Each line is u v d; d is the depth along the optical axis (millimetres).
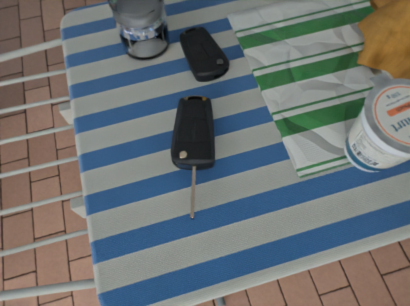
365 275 1098
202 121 328
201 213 307
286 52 381
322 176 319
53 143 1343
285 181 318
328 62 374
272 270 284
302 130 337
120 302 277
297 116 344
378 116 260
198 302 280
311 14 405
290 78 365
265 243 294
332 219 301
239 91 364
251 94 362
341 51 380
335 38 389
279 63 374
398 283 1084
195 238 297
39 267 1138
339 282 1091
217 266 287
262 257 289
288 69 370
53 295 1099
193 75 375
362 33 391
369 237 294
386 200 307
